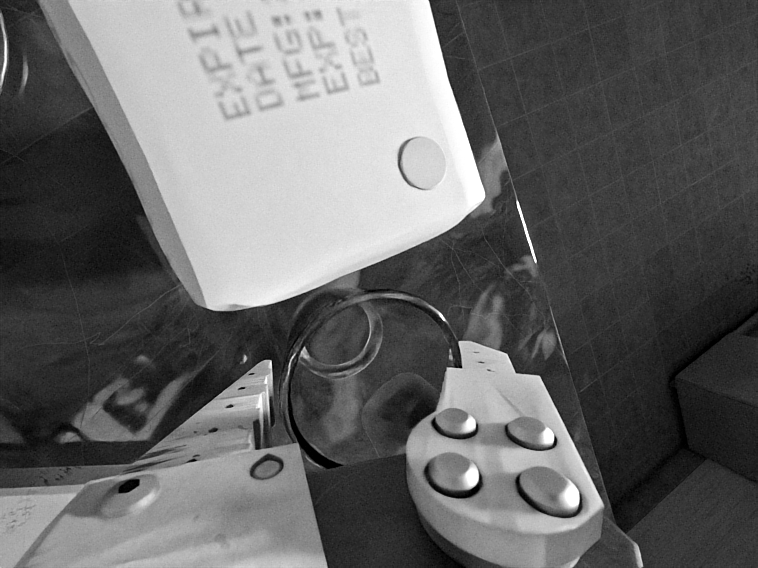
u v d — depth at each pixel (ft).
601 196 4.516
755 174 5.577
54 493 0.336
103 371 0.376
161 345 0.392
